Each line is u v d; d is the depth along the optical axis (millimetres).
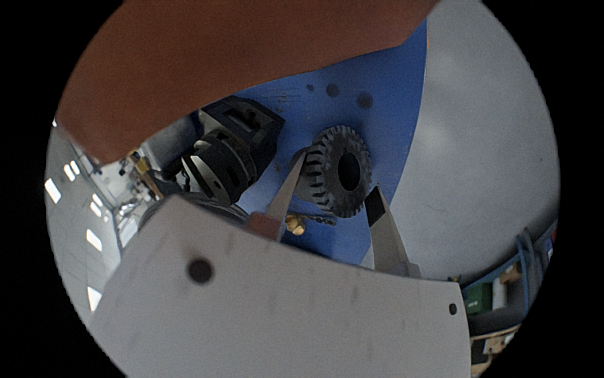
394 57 81
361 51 73
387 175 155
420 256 1331
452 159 663
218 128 147
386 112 115
